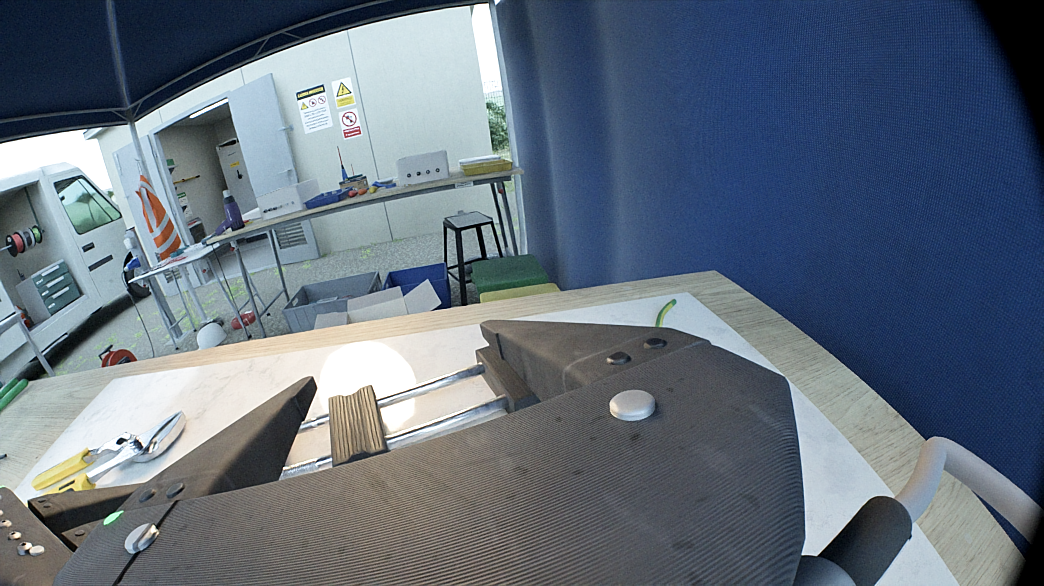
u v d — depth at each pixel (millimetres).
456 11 2670
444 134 3325
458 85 3067
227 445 77
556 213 1653
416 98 3129
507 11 1363
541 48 1103
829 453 156
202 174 5175
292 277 3425
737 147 413
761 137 363
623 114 732
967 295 107
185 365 439
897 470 118
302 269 3602
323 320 1589
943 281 134
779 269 403
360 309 1698
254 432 84
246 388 360
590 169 1069
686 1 367
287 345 435
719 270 537
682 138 527
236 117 3042
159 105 1903
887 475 121
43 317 2785
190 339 2567
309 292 2470
